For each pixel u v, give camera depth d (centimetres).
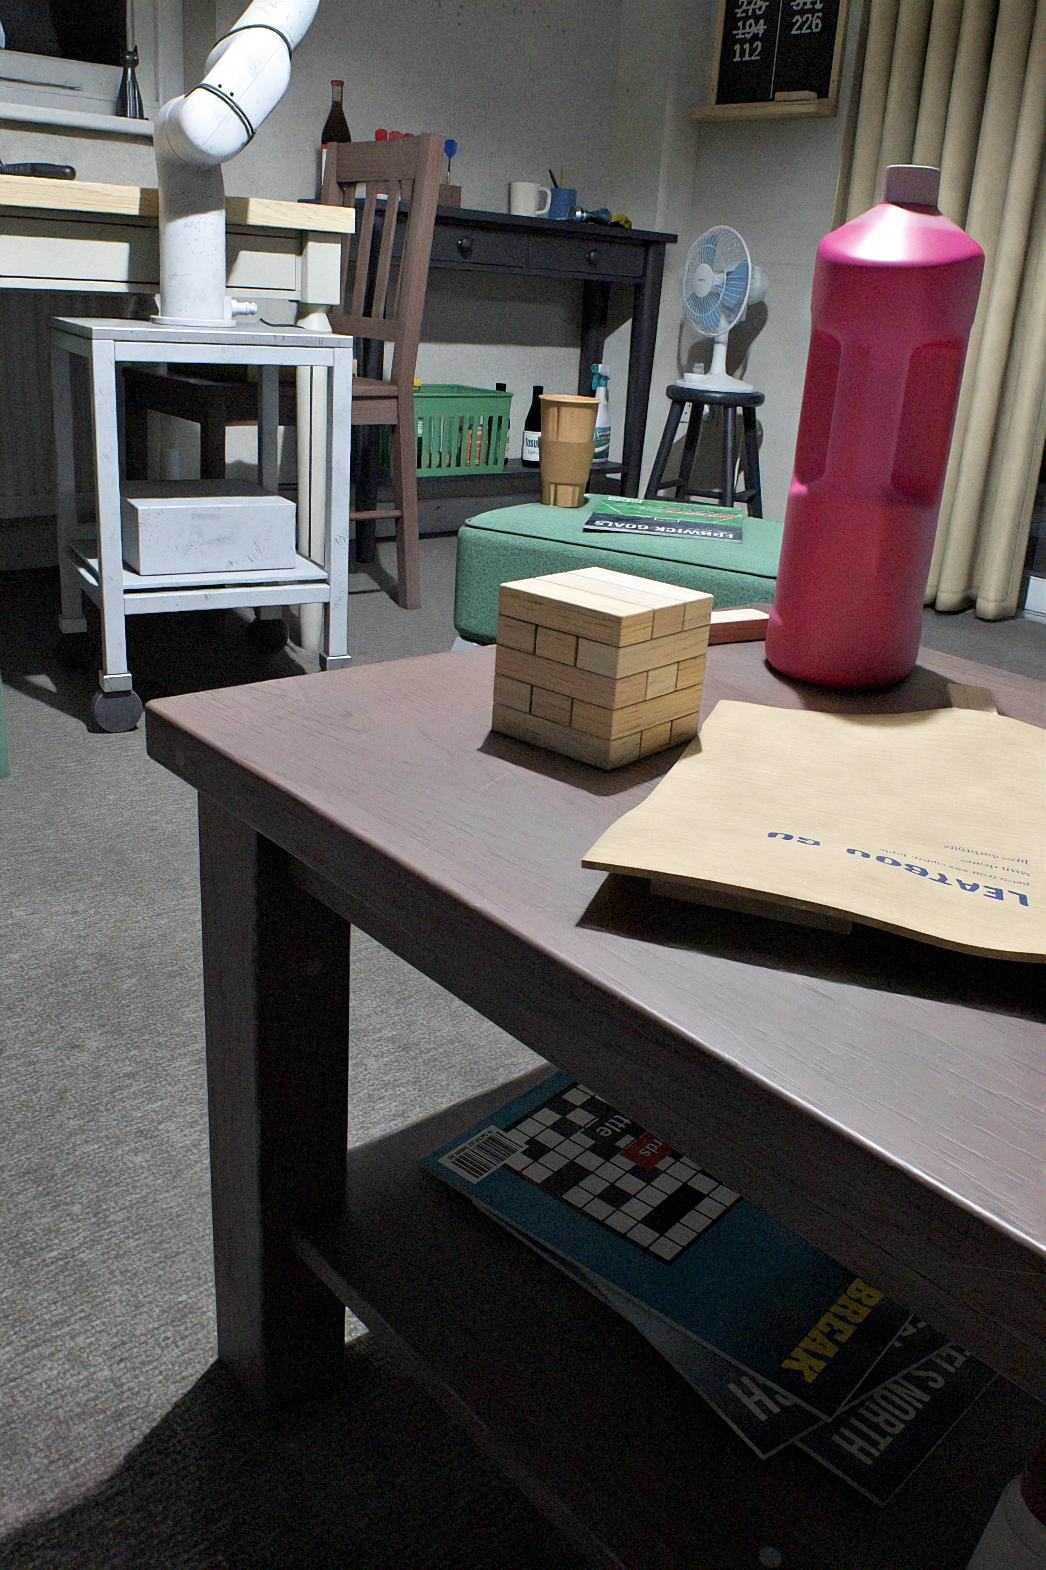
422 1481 72.8
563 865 49.5
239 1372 77.8
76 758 175.5
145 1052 111.3
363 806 53.6
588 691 59.1
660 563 162.9
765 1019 39.8
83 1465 72.0
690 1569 53.8
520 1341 65.4
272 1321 74.0
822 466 75.4
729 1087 37.6
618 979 41.5
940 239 67.3
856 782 59.4
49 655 220.0
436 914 47.7
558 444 179.0
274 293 207.0
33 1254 87.4
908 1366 64.3
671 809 53.4
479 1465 74.1
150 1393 77.2
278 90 172.5
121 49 263.6
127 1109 103.5
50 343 193.5
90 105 272.5
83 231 183.8
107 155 264.2
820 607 73.2
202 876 67.6
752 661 79.6
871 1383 63.1
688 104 338.6
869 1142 34.2
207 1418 75.8
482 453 320.8
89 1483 70.9
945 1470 59.3
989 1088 36.9
